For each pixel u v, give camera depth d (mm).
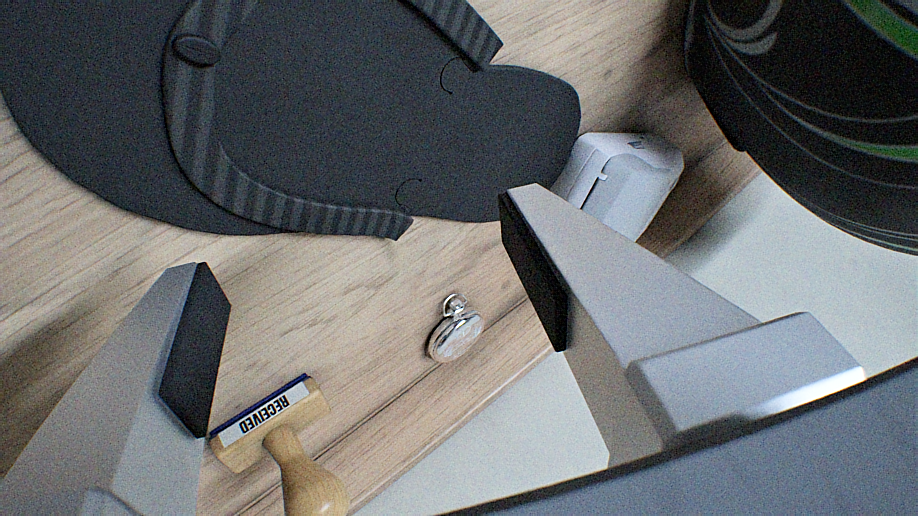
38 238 135
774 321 56
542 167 277
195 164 144
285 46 143
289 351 246
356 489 323
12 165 118
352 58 160
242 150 156
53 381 166
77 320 159
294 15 139
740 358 52
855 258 398
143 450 62
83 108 118
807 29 207
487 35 186
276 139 161
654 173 287
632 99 305
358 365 297
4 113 110
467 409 347
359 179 196
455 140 217
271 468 309
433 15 165
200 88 132
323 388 288
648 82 304
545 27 216
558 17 217
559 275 75
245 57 138
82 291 154
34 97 109
